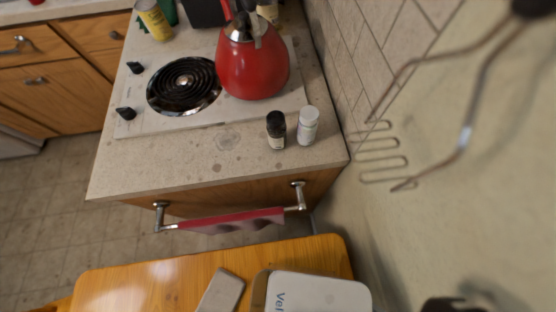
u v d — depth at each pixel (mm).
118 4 814
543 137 135
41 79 1059
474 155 184
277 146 469
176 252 1248
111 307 514
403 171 290
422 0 212
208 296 501
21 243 1317
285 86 557
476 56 169
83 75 1099
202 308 491
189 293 518
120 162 500
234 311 498
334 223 739
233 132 519
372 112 217
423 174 156
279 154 488
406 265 318
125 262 1240
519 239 158
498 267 177
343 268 524
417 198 269
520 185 152
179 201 601
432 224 249
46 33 886
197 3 605
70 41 947
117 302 518
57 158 1564
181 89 547
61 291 1193
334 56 486
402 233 316
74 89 1168
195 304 508
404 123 273
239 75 458
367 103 360
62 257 1270
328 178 602
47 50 951
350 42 391
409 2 230
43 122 1394
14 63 984
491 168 171
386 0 268
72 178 1488
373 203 401
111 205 1390
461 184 201
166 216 1341
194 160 492
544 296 148
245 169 476
